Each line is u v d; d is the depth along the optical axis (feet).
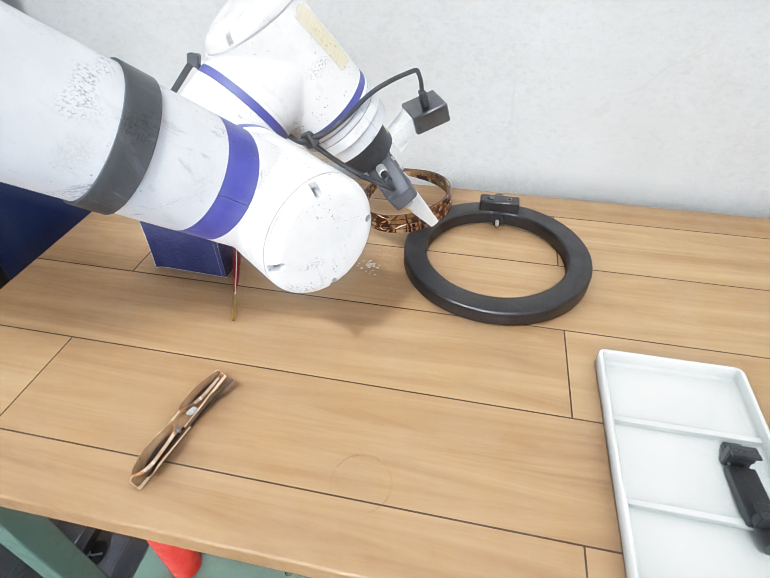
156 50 2.778
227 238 1.179
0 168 0.807
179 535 1.418
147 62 2.836
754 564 1.338
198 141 0.994
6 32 0.739
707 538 1.389
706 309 2.097
